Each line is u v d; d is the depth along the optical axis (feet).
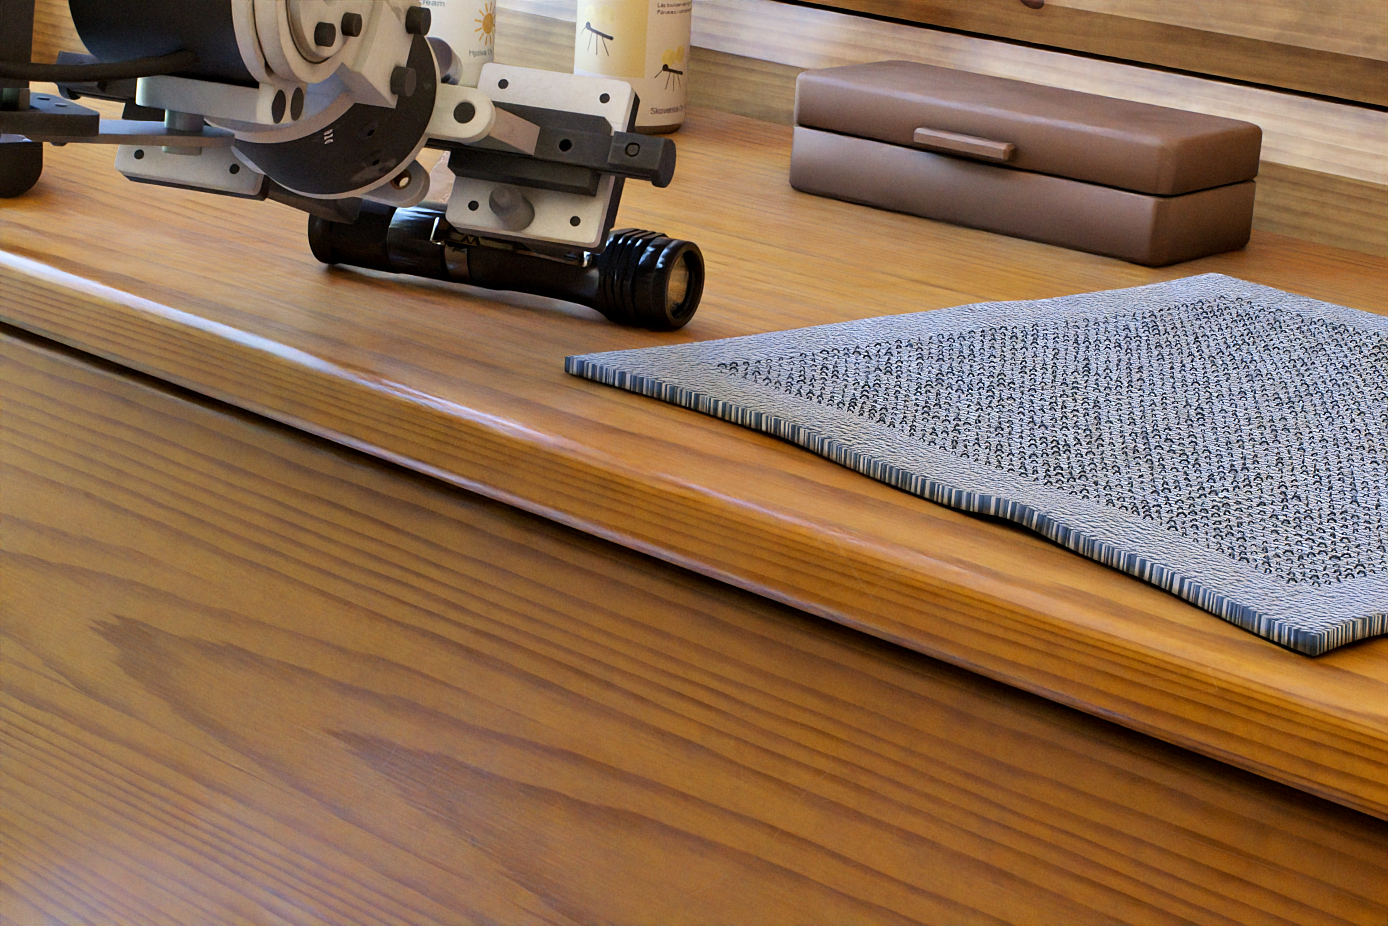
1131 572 2.253
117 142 2.245
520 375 2.721
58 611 3.183
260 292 2.969
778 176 3.745
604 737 2.616
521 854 2.719
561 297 2.962
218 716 3.011
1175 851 2.202
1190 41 3.686
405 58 2.418
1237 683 2.082
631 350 2.767
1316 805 2.118
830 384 2.711
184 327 2.865
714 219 3.460
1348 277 3.373
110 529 3.090
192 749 3.052
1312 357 2.932
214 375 2.840
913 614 2.275
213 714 3.017
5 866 3.341
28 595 3.218
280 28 2.198
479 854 2.761
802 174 3.639
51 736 3.232
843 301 3.095
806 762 2.450
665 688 2.552
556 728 2.658
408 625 2.778
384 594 2.795
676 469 2.461
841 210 3.560
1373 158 3.531
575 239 2.595
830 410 2.602
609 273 2.903
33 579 3.206
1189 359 2.885
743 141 3.970
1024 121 3.421
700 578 2.516
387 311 2.926
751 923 2.525
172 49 2.238
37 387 3.141
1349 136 3.557
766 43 4.165
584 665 2.618
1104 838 2.246
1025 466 2.460
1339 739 2.027
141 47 2.247
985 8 3.898
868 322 2.934
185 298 2.924
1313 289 3.299
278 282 3.015
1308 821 2.117
